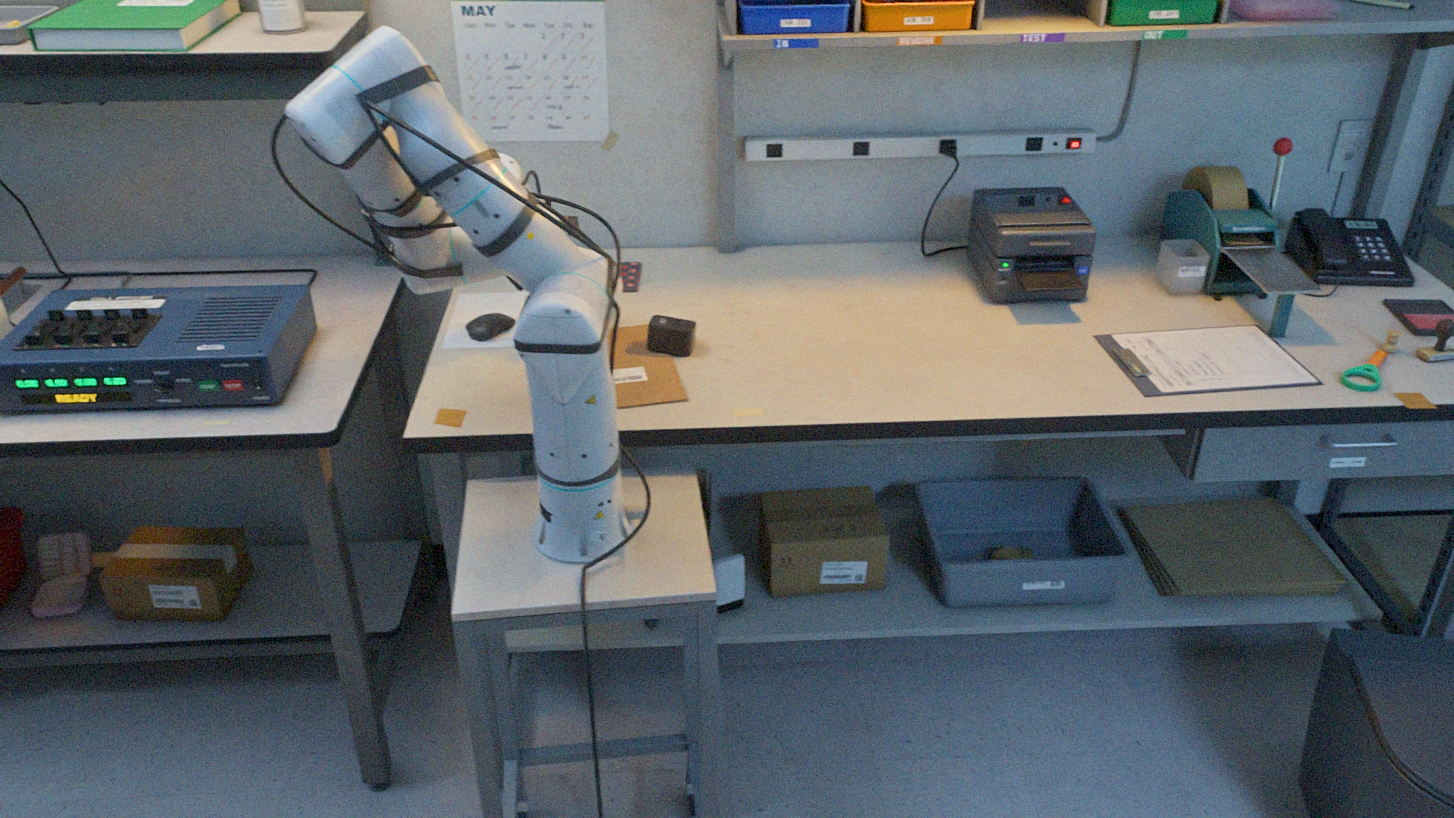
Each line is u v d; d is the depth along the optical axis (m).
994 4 2.330
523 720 2.641
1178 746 2.569
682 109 2.498
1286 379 2.098
